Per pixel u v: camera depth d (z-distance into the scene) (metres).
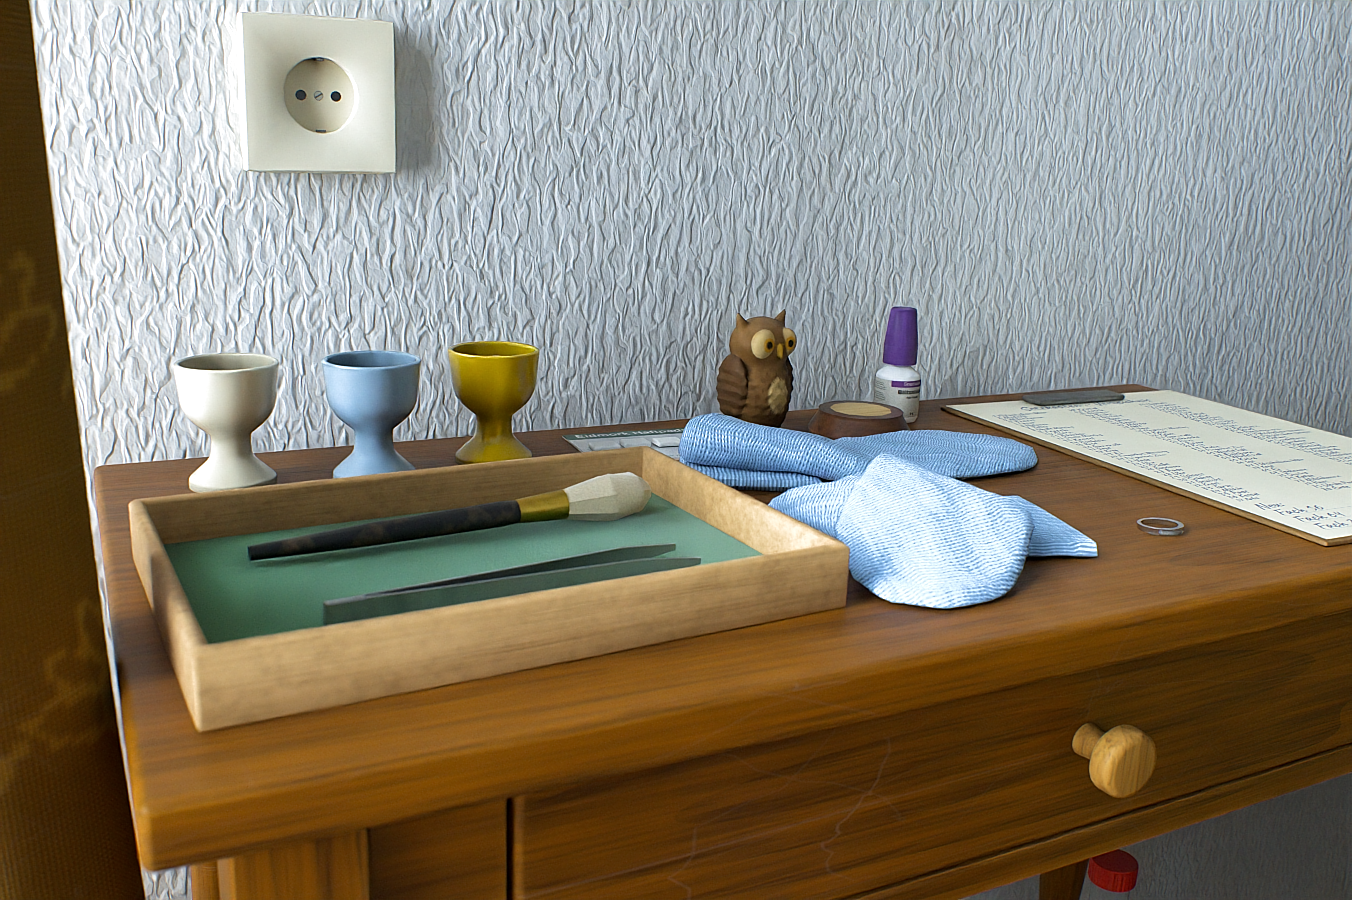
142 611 0.441
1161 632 0.485
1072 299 0.926
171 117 0.616
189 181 0.627
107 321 0.626
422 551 0.493
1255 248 1.006
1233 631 0.506
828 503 0.536
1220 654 0.550
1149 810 0.557
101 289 0.621
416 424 0.715
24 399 0.347
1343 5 0.985
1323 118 1.006
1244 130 0.967
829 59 0.780
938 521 0.507
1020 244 0.889
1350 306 1.082
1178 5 0.903
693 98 0.744
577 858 0.415
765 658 0.422
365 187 0.668
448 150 0.684
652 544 0.512
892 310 0.778
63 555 0.367
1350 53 1.002
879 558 0.492
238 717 0.359
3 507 0.343
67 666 0.372
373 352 0.625
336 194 0.662
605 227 0.739
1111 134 0.904
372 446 0.606
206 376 0.562
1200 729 0.557
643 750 0.383
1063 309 0.924
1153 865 1.151
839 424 0.725
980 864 0.512
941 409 0.828
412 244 0.688
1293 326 1.052
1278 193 1.003
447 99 0.677
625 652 0.423
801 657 0.424
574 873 0.416
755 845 0.450
